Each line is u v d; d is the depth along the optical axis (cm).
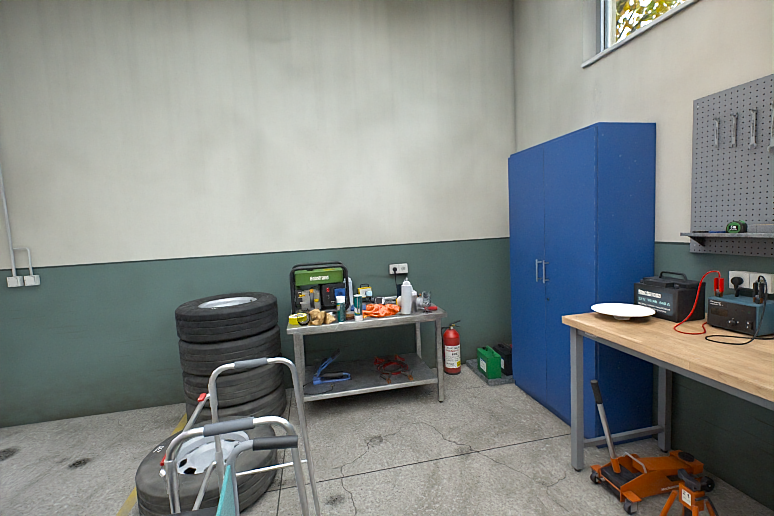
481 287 356.8
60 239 280.3
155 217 292.8
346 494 192.5
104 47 276.9
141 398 300.7
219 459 158.3
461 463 212.4
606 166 205.5
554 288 245.6
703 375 127.0
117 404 297.3
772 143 155.4
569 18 272.0
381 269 334.6
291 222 315.0
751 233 156.1
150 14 281.5
